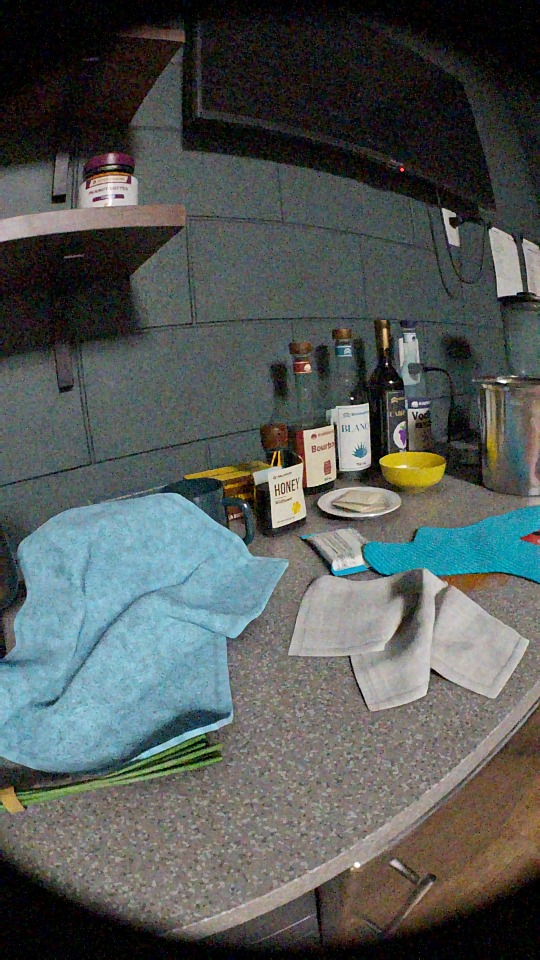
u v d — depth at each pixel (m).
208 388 0.735
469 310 1.116
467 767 0.227
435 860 0.330
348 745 0.248
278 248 0.749
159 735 0.258
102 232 0.364
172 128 0.568
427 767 0.217
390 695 0.289
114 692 0.296
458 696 0.276
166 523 0.471
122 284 0.610
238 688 0.315
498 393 0.631
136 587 0.442
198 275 0.678
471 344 1.144
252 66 0.520
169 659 0.344
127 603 0.430
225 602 0.433
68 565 0.379
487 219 1.121
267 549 0.564
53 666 0.314
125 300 0.620
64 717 0.253
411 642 0.323
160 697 0.299
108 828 0.176
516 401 0.602
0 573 0.332
